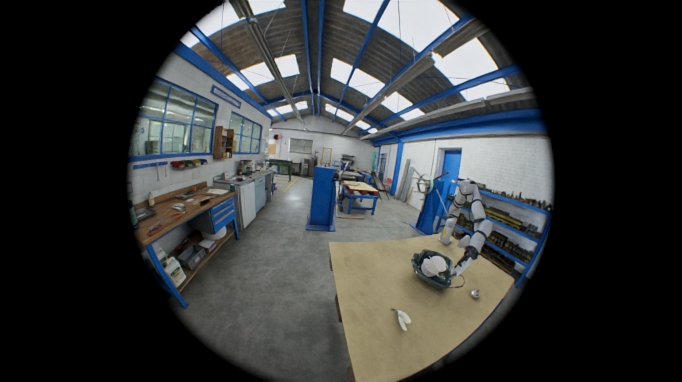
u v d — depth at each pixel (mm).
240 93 1977
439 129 3541
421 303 415
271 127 8171
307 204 3942
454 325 250
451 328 242
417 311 376
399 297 469
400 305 423
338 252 808
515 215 1293
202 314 470
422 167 4635
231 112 1969
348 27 1633
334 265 684
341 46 2239
